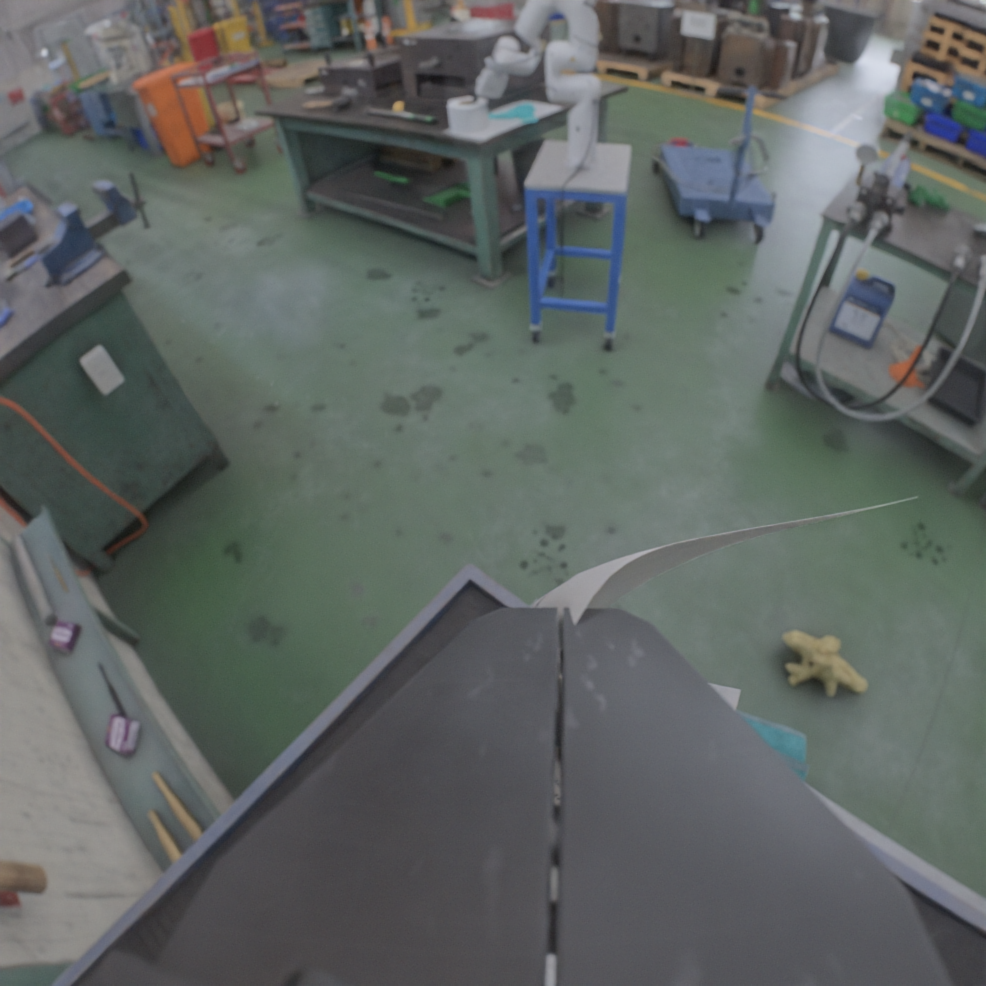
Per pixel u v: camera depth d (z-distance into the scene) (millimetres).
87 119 5890
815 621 1414
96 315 1237
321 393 2084
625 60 4807
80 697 796
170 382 1538
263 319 2438
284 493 1802
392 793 55
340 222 2985
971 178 3429
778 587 1487
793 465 1741
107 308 1254
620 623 89
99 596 1541
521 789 55
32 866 361
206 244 3040
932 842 1014
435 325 2286
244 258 2847
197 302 2613
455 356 2154
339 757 60
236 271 2764
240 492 1817
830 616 1418
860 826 370
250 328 2404
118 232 3446
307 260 2740
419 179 2898
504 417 1940
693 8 4880
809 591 1470
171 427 1619
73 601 914
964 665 1273
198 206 3479
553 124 2150
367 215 2728
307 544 1675
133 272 2963
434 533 1674
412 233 2812
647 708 68
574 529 1652
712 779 55
